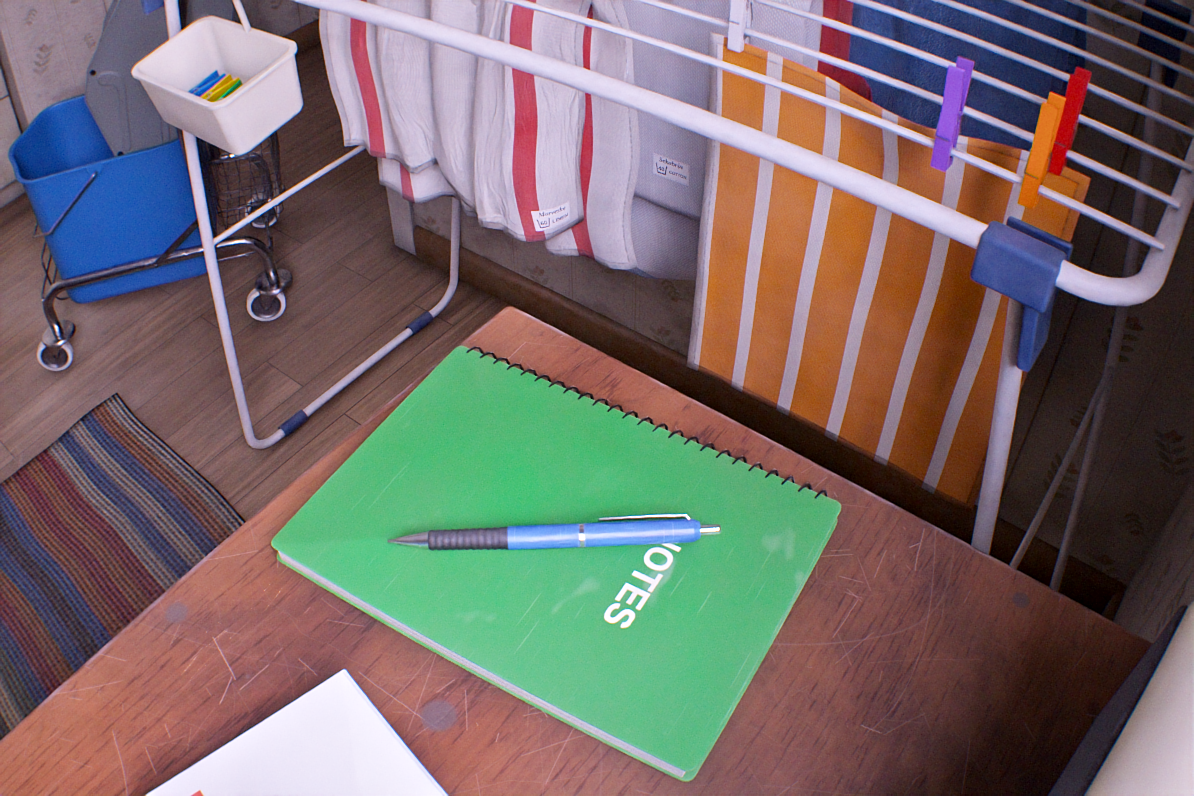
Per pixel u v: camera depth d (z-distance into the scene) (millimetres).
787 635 422
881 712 395
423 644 417
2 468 1609
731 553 438
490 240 1840
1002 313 708
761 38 698
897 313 775
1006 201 653
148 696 396
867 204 738
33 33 1985
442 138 955
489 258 1875
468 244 1889
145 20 1433
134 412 1706
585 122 896
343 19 961
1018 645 414
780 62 703
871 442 874
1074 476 1319
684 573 431
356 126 1059
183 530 1516
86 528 1517
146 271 1735
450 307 1891
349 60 985
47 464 1606
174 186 1634
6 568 1453
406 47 915
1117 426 1225
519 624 413
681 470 470
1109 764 255
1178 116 937
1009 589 435
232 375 1456
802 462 489
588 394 506
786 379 895
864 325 804
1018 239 536
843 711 396
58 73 2100
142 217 1653
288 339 1835
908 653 414
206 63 1018
